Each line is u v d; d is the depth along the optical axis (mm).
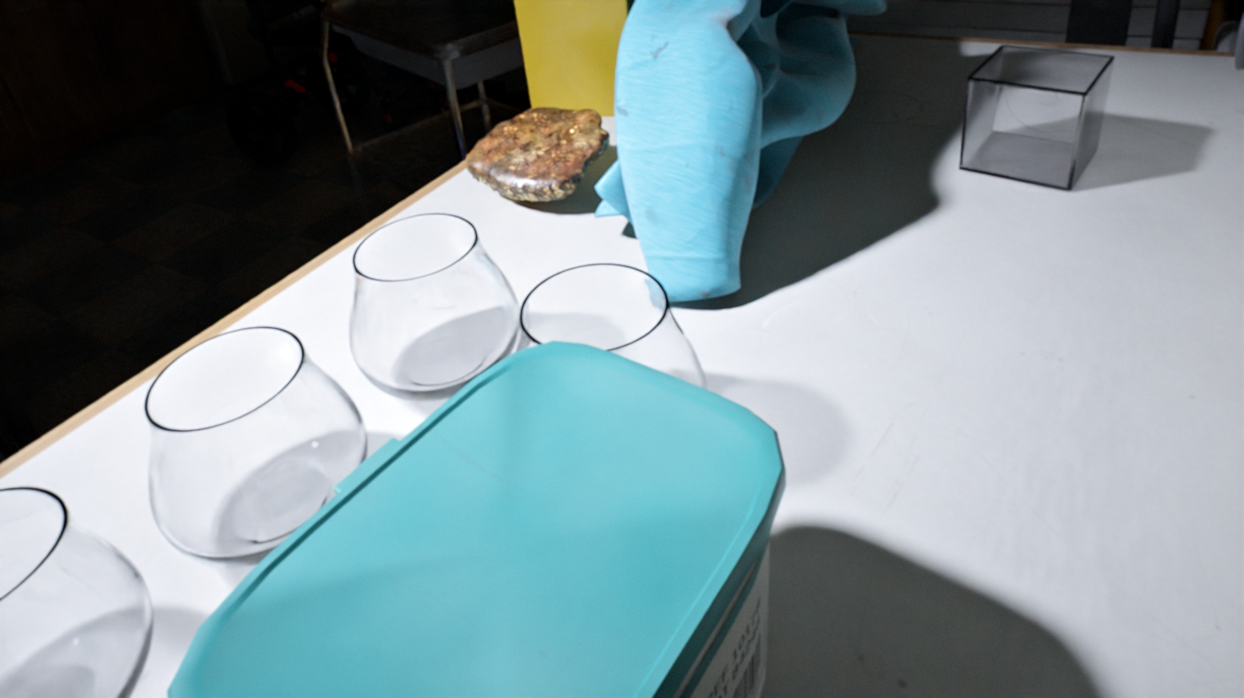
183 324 2179
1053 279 484
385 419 451
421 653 213
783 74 606
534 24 773
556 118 690
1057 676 288
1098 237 515
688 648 205
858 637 308
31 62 3251
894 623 311
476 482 263
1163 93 685
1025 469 366
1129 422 382
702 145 497
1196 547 324
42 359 2118
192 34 3779
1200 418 380
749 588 247
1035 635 301
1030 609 310
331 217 2632
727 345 469
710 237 492
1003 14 1000
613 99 786
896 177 617
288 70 2961
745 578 243
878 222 564
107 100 3515
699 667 224
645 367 300
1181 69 722
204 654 220
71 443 467
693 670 222
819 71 634
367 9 1891
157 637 348
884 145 666
